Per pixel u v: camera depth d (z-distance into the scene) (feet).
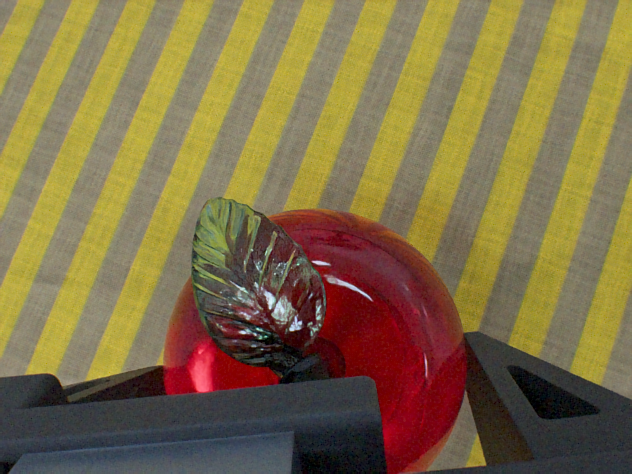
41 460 0.192
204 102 0.545
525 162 0.515
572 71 0.524
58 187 0.544
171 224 0.530
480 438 0.353
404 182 0.520
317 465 0.196
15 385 0.236
